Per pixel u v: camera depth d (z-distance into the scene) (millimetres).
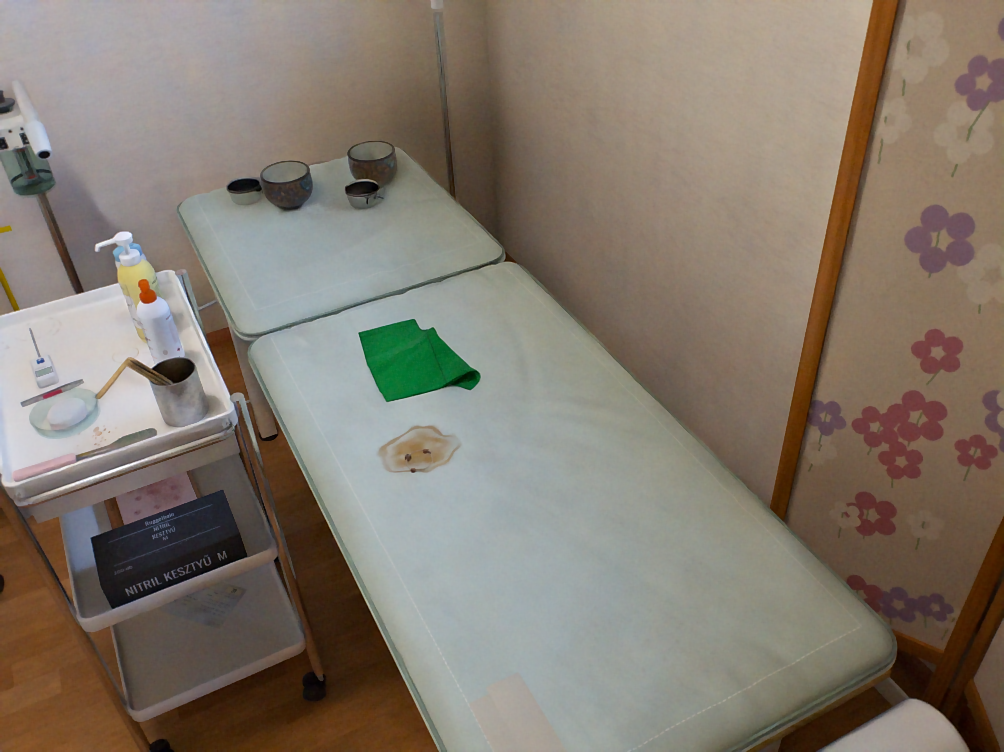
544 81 2577
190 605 1912
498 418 1607
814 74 1653
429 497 1468
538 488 1475
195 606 1909
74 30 2290
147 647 1838
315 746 1872
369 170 2238
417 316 1856
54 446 1418
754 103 1821
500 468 1512
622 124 2284
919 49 1161
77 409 1453
